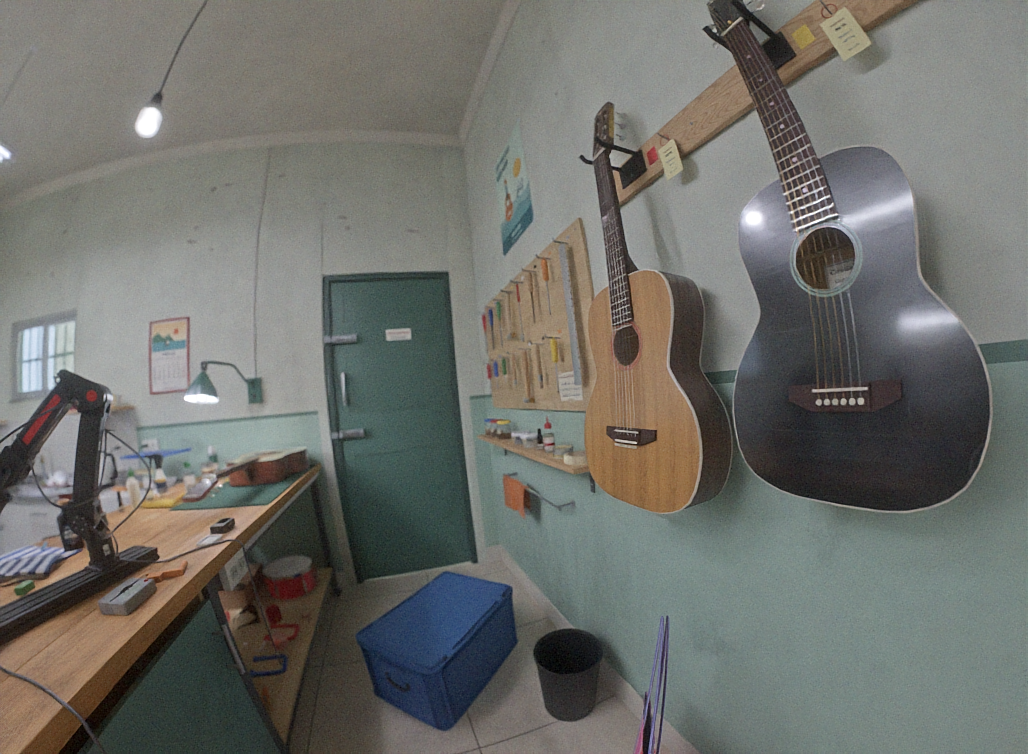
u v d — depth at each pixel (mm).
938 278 224
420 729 853
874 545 313
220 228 1690
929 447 190
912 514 265
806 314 325
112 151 1211
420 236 2148
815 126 325
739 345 555
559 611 1397
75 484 366
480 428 2231
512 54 1285
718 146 506
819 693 334
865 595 310
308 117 1705
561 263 1061
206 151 1608
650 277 591
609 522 1008
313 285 1909
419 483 2130
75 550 448
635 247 794
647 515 836
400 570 2051
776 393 373
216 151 1639
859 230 245
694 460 509
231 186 1705
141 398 1487
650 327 602
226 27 870
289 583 1387
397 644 986
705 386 564
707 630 616
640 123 681
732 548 576
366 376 2052
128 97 935
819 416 315
